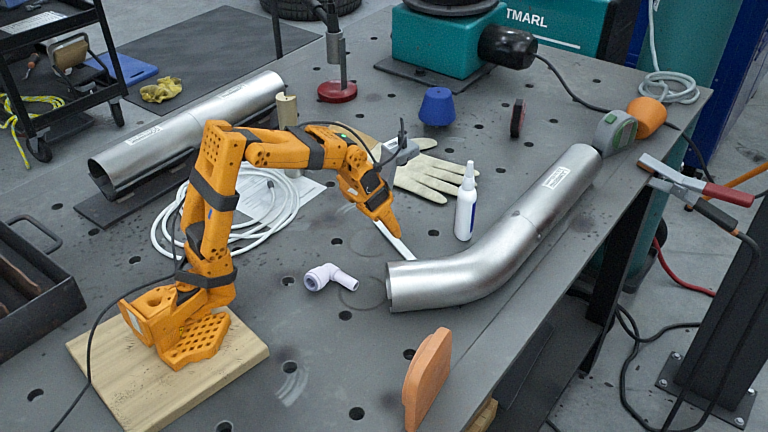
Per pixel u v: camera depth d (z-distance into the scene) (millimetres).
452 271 743
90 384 693
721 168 2527
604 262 1487
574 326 1599
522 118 1077
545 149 1055
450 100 1064
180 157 965
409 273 740
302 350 726
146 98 2993
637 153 1042
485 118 1139
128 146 917
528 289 799
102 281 820
